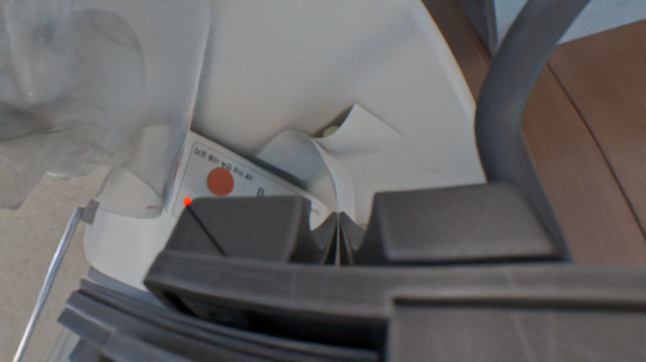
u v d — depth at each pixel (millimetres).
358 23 89
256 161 229
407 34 79
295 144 180
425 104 100
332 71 117
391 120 122
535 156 143
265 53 127
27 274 511
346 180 142
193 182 186
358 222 259
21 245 525
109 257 183
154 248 169
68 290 530
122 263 175
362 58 102
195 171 189
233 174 197
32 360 455
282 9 102
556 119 125
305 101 144
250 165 206
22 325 473
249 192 197
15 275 502
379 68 101
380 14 80
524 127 161
